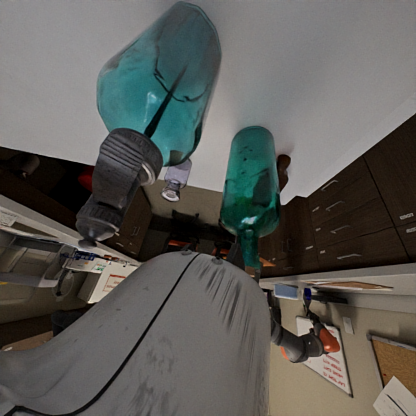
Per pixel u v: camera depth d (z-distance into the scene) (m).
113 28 0.175
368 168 0.783
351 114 0.216
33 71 0.227
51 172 1.376
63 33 0.185
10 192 0.648
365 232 0.734
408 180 0.613
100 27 0.176
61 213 0.900
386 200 0.674
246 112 0.234
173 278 0.051
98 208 0.075
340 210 0.892
